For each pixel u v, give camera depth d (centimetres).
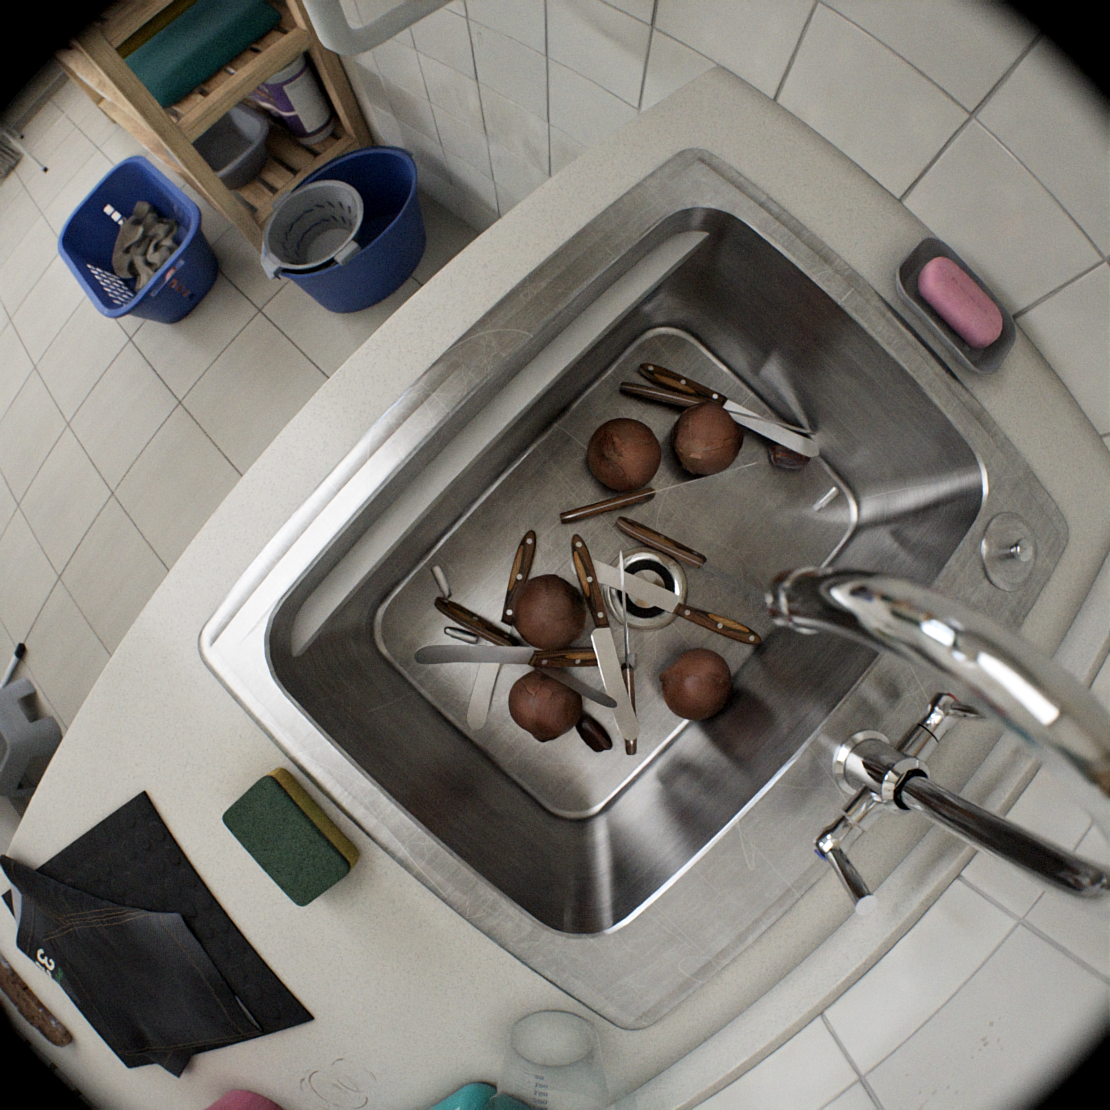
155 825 45.2
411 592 70.3
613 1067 44.8
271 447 46.7
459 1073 44.8
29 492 139.2
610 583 69.9
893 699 45.8
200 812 45.7
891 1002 34.4
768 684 60.2
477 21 64.1
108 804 45.6
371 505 47.3
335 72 102.8
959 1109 21.1
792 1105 32.1
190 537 138.7
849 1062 32.3
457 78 82.0
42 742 128.8
